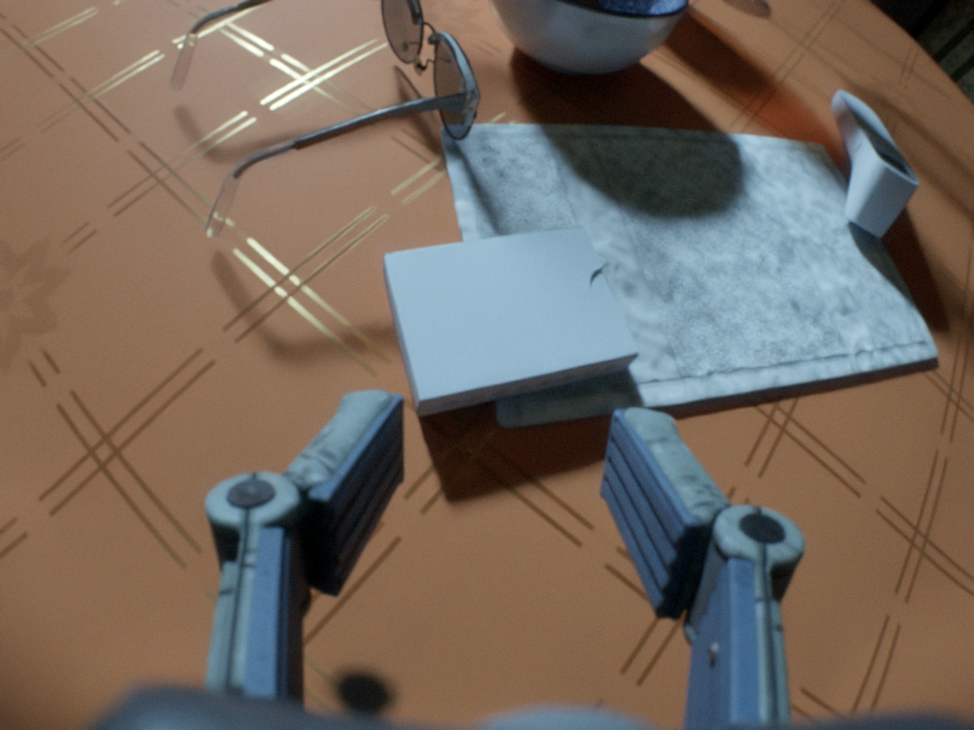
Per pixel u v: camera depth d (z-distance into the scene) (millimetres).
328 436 101
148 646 160
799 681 188
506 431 220
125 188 246
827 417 246
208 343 217
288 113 282
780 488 226
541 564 199
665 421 113
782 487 226
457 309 214
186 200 247
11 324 205
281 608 63
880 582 211
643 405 229
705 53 376
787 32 430
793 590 206
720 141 319
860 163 288
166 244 235
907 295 291
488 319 215
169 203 245
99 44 296
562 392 227
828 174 328
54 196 238
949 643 198
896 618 204
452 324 211
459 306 215
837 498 227
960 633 201
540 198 272
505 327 214
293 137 274
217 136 268
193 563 179
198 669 160
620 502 111
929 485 238
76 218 234
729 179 304
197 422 202
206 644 166
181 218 242
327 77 299
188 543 182
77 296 217
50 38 295
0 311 206
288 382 215
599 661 185
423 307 212
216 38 307
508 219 263
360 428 104
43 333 206
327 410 213
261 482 83
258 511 76
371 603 184
